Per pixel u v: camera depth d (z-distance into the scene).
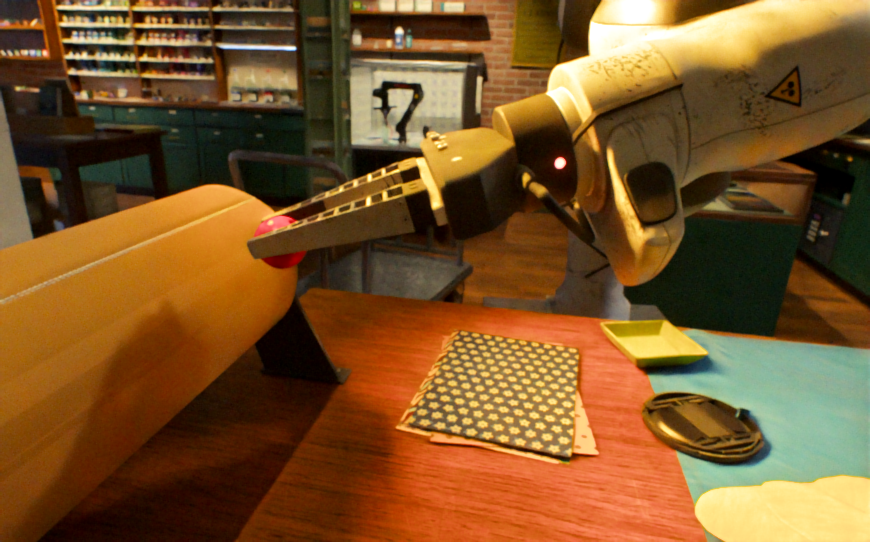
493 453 0.455
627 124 0.274
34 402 0.245
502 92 4.924
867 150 3.255
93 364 0.277
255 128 4.865
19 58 5.545
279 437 0.466
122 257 0.332
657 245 0.261
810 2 0.286
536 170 0.292
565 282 1.065
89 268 0.310
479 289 3.303
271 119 4.808
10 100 3.439
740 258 2.128
